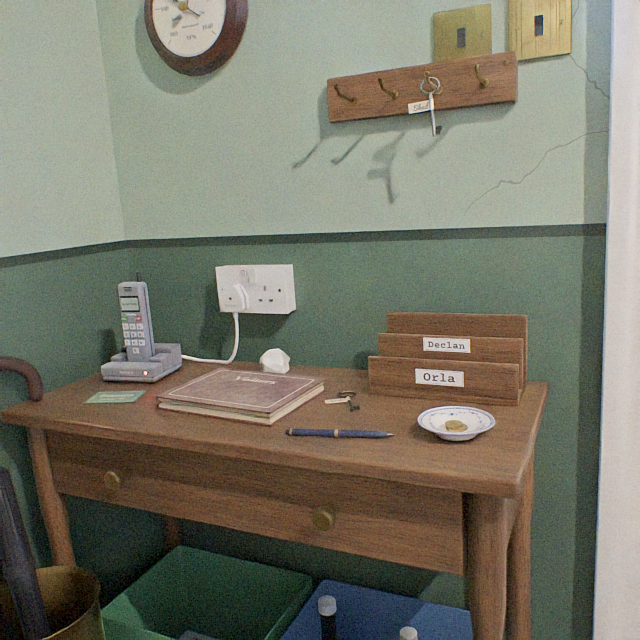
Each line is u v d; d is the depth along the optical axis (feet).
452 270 3.275
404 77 3.100
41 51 3.528
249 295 3.718
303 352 3.779
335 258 3.551
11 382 3.421
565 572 3.364
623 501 3.082
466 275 3.248
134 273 4.222
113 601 3.670
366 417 2.772
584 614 3.369
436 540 2.367
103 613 3.597
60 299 3.713
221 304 3.725
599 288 2.983
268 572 3.930
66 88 3.701
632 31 2.616
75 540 3.871
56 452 3.221
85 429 2.950
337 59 3.294
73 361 3.818
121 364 3.569
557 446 3.236
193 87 3.710
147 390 3.390
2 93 3.311
